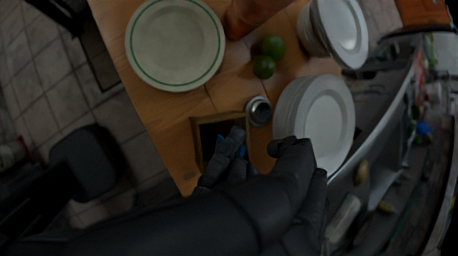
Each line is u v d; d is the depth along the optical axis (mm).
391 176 672
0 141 862
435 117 571
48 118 1132
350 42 295
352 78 1536
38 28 1016
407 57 1199
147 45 322
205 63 335
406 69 617
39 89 1090
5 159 738
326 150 371
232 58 391
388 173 708
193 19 329
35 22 1000
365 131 552
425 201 349
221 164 134
